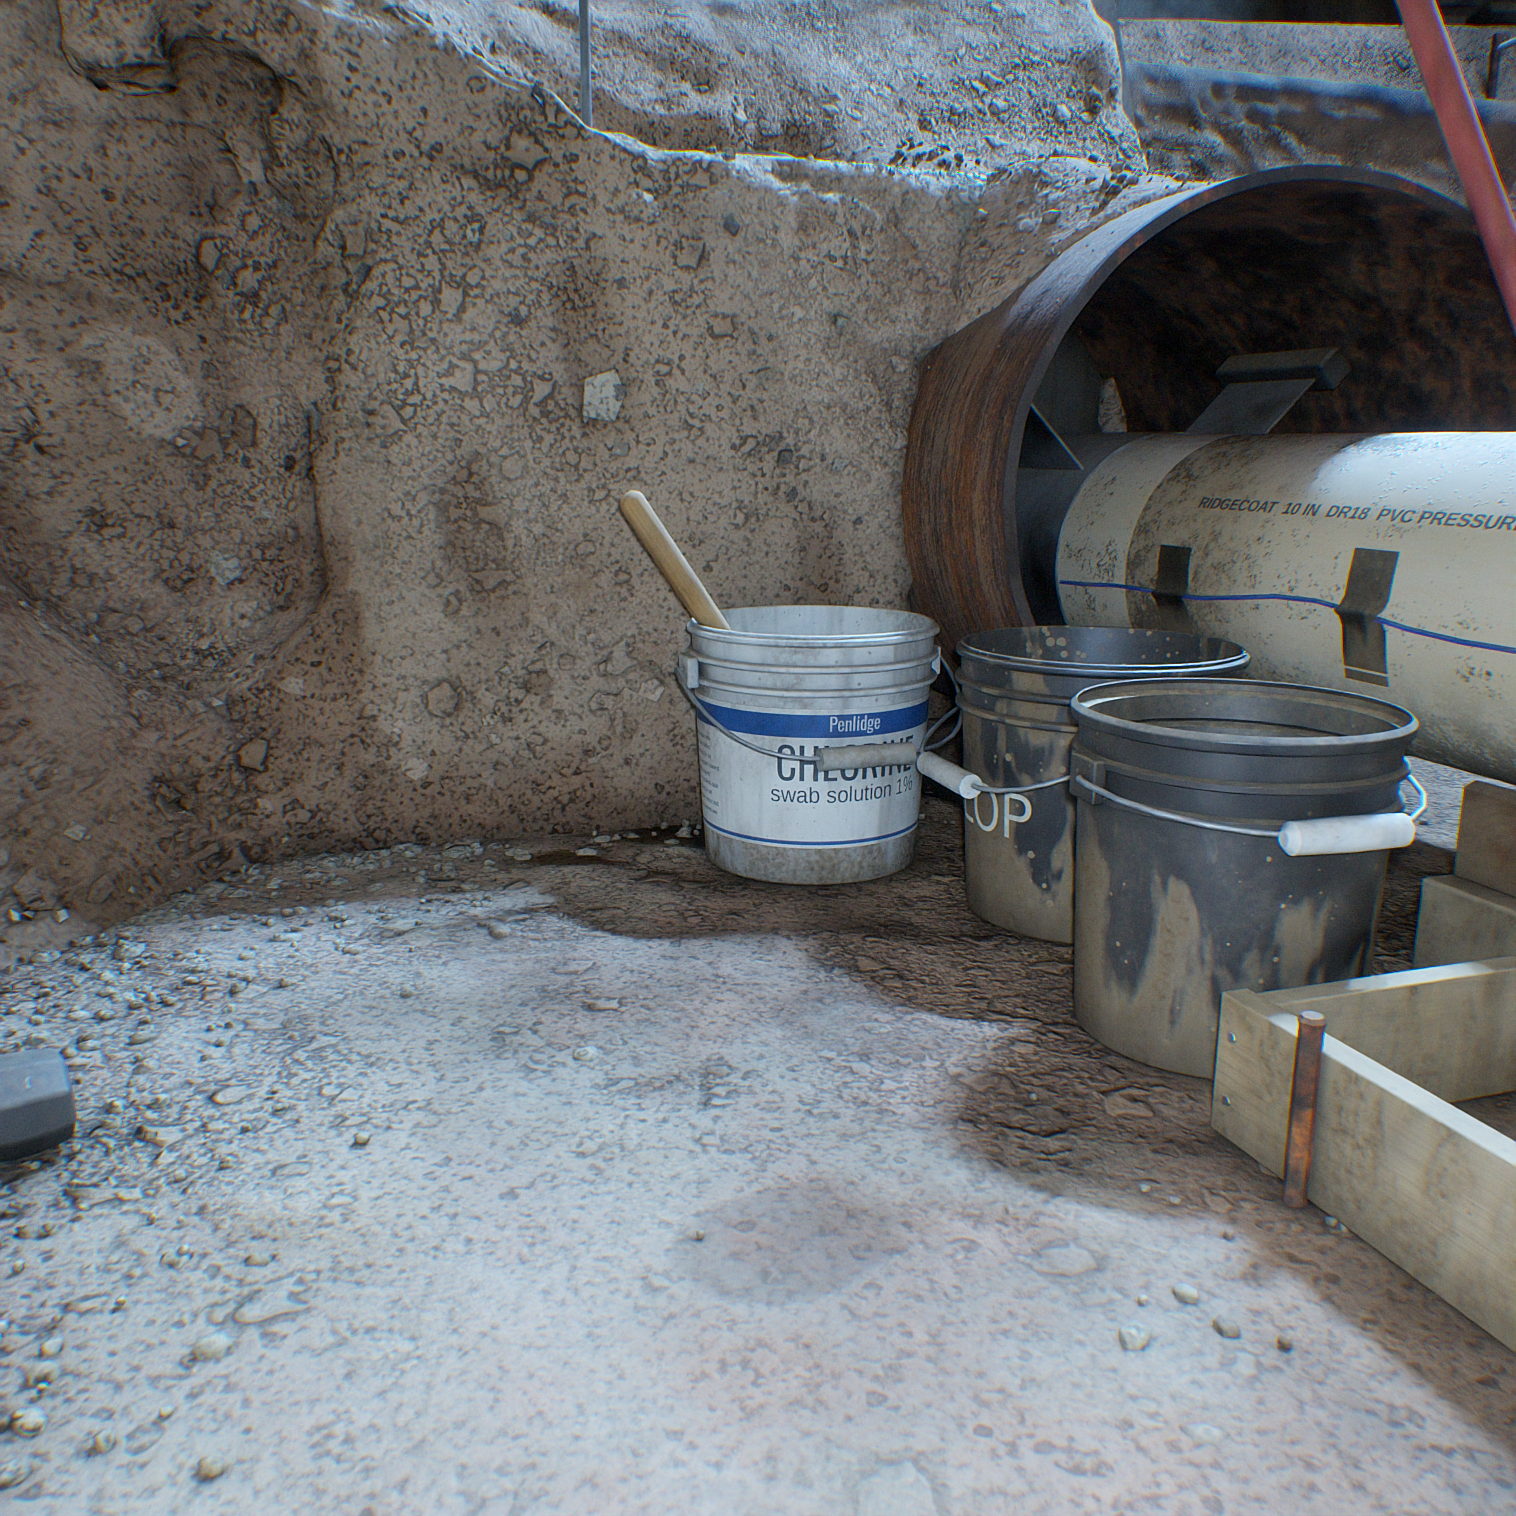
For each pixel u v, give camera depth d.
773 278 1.416
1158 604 1.360
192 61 1.254
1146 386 2.027
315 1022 0.988
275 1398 0.601
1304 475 1.213
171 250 1.385
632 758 1.467
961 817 1.537
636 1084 0.896
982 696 1.147
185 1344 0.636
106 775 1.243
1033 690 1.100
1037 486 1.605
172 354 1.434
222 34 1.204
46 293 1.366
